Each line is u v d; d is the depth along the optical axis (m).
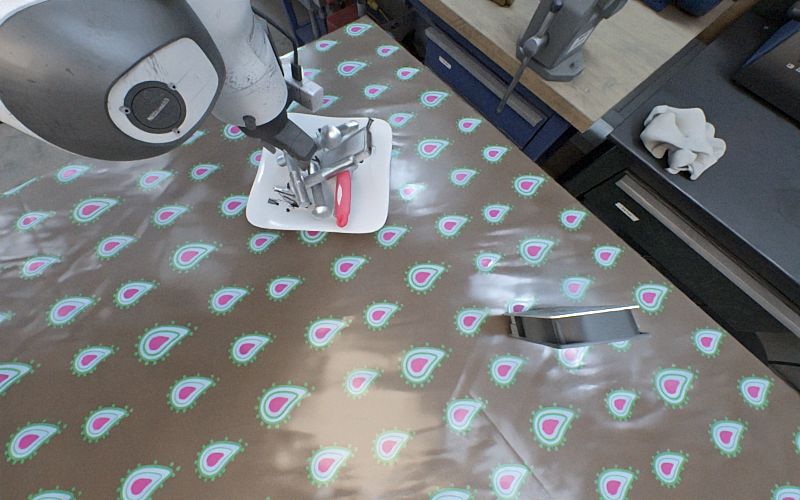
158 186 0.429
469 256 0.413
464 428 0.334
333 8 1.404
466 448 0.327
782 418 0.355
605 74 0.548
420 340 0.367
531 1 0.621
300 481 0.308
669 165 0.471
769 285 0.474
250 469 0.310
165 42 0.121
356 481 0.311
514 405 0.345
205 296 0.374
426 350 0.363
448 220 0.432
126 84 0.117
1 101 0.100
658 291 0.407
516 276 0.405
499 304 0.389
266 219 0.381
